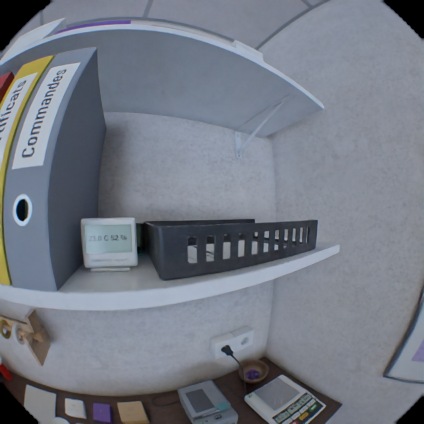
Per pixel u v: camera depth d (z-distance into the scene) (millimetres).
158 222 421
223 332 535
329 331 389
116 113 372
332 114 382
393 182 252
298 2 213
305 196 517
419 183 182
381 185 285
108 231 204
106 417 169
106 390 301
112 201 383
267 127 521
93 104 199
